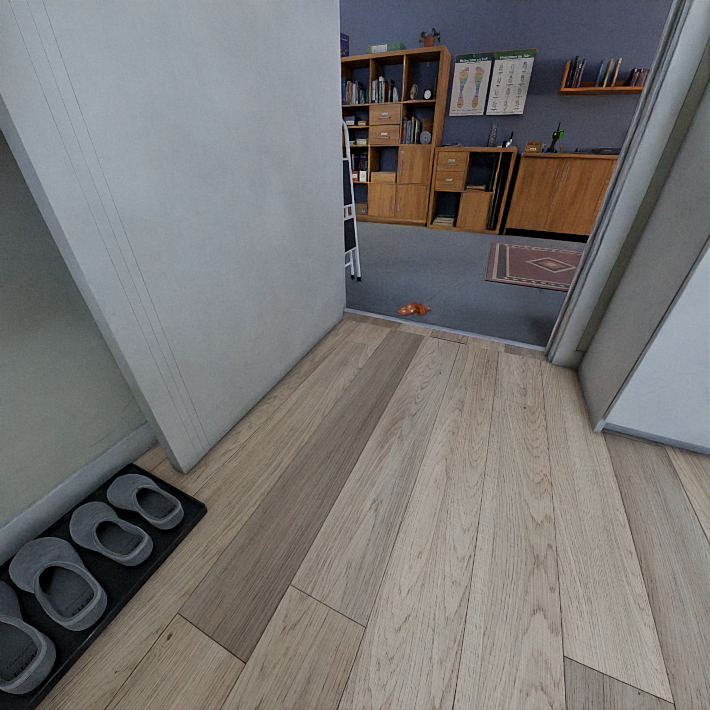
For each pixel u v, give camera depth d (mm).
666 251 725
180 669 468
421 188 3352
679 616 519
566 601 545
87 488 706
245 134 713
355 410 976
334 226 1230
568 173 2718
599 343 1008
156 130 527
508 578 579
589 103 2700
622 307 899
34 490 618
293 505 707
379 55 2892
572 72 2535
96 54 422
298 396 1032
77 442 678
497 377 1123
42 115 386
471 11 2706
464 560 608
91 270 483
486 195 3098
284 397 1027
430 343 1326
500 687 452
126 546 610
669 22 693
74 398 654
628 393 782
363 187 3934
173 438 707
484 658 481
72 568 532
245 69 670
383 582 576
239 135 698
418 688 453
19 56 352
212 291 726
